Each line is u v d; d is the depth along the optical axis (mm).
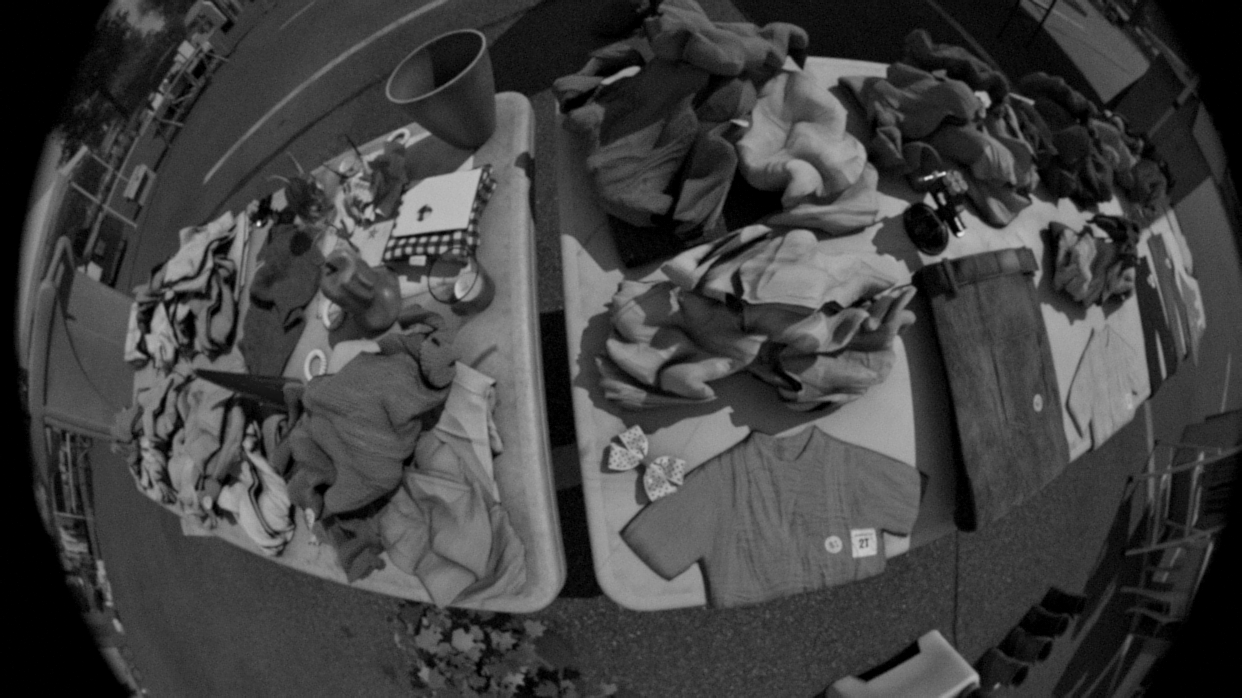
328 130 1506
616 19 1323
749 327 343
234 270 534
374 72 1582
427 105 402
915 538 364
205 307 498
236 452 370
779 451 409
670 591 385
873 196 446
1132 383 328
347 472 311
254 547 428
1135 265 256
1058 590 637
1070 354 379
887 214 463
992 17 1419
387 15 1798
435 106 409
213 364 530
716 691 819
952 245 444
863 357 380
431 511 385
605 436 433
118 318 752
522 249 497
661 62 393
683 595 382
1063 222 430
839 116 418
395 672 879
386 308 472
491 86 463
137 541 1062
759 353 391
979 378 352
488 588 363
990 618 730
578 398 446
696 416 429
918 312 429
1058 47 1368
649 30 363
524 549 393
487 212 516
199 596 948
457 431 429
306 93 1689
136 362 579
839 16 1374
